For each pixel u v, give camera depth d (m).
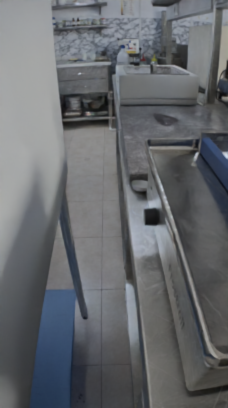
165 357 0.233
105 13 3.168
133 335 0.899
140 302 0.292
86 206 1.969
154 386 0.208
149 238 0.384
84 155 2.743
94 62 2.968
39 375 0.753
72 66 2.945
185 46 3.021
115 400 0.853
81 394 0.873
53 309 0.989
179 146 0.403
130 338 0.889
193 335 0.183
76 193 2.124
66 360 0.808
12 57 0.291
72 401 0.846
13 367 0.239
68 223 0.823
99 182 2.263
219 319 0.163
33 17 0.370
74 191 2.150
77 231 1.731
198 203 0.281
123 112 0.877
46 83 0.488
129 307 1.005
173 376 0.215
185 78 0.949
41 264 0.409
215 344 0.148
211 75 1.017
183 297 0.216
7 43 0.270
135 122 0.778
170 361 0.229
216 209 0.270
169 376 0.216
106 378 0.935
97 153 2.777
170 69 1.120
